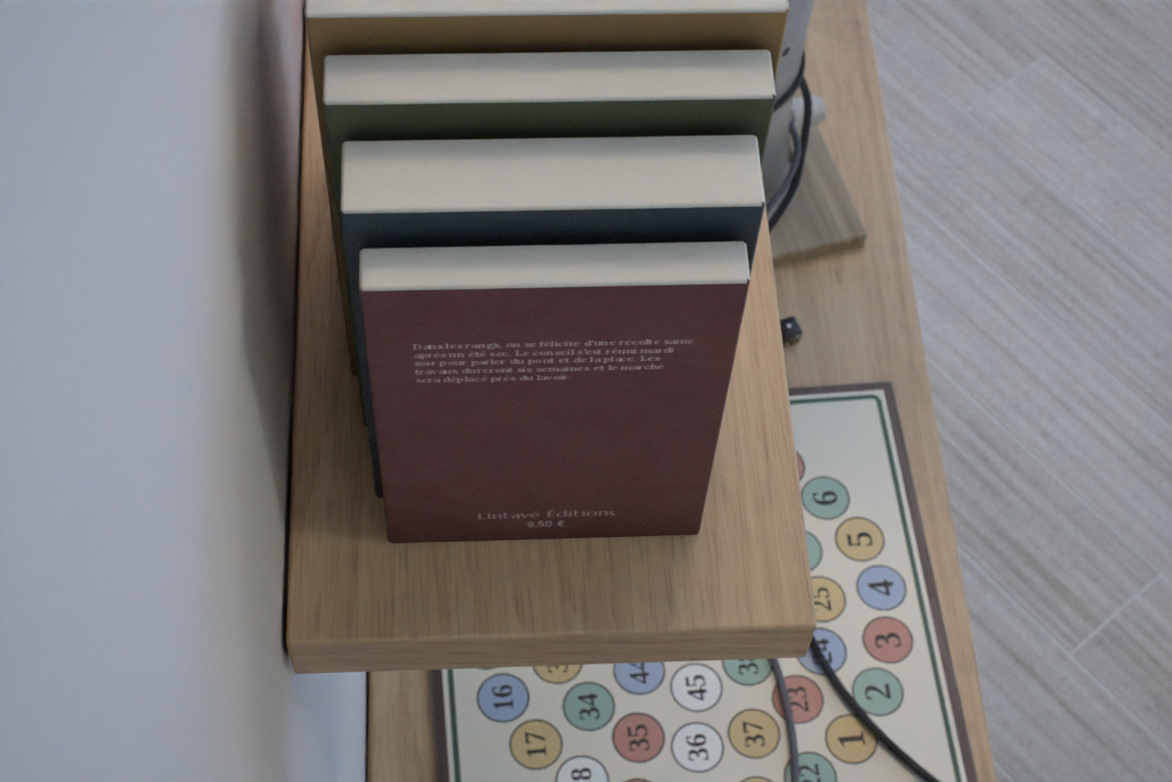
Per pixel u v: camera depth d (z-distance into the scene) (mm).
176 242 485
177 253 487
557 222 592
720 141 601
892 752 1215
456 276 587
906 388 1368
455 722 1218
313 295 795
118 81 410
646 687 1235
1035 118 2465
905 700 1238
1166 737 2033
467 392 640
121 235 409
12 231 312
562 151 597
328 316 790
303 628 717
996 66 2507
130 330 417
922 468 1334
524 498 709
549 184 590
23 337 318
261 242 683
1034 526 2158
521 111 595
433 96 590
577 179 591
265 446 680
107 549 386
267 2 723
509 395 643
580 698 1229
